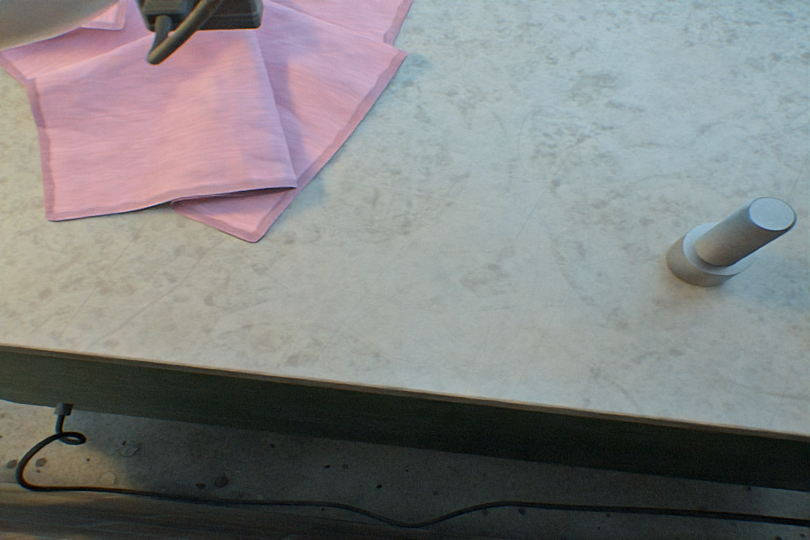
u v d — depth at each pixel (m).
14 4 0.099
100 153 0.363
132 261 0.344
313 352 0.332
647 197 0.369
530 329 0.341
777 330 0.346
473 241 0.356
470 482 1.079
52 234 0.348
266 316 0.337
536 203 0.365
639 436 0.563
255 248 0.349
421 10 0.405
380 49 0.385
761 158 0.380
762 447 0.544
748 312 0.348
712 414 0.330
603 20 0.408
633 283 0.351
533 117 0.383
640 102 0.389
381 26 0.398
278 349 0.332
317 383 0.335
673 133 0.383
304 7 0.401
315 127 0.373
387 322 0.339
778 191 0.373
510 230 0.359
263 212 0.355
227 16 0.253
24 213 0.351
